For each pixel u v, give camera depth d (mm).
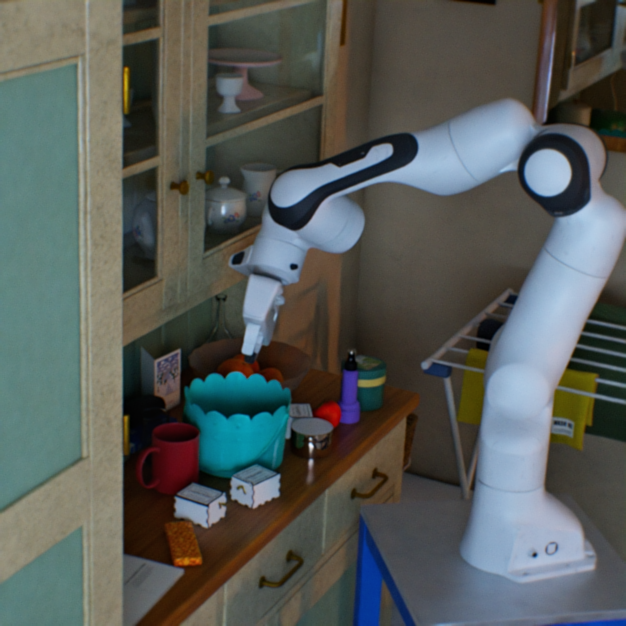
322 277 3527
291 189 2175
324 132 2691
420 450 3825
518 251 3531
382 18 3504
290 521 2363
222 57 2567
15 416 1442
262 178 2699
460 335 3014
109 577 1666
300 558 2421
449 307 3660
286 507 2362
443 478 3820
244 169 2726
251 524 2301
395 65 3526
